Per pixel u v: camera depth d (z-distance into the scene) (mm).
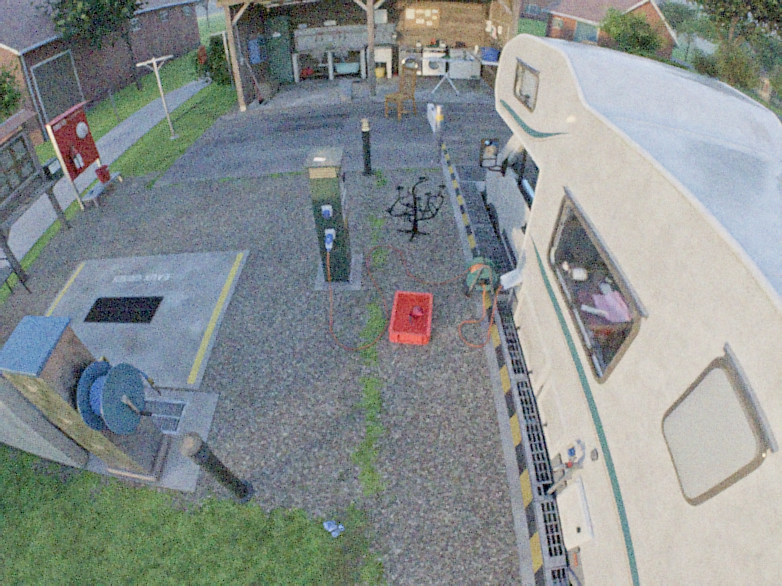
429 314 3259
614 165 1614
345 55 9191
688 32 30782
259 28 8141
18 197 3643
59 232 4714
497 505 2208
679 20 31691
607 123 1612
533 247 2836
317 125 6892
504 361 3021
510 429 2595
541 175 2579
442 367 2998
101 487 2171
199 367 2990
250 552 1987
